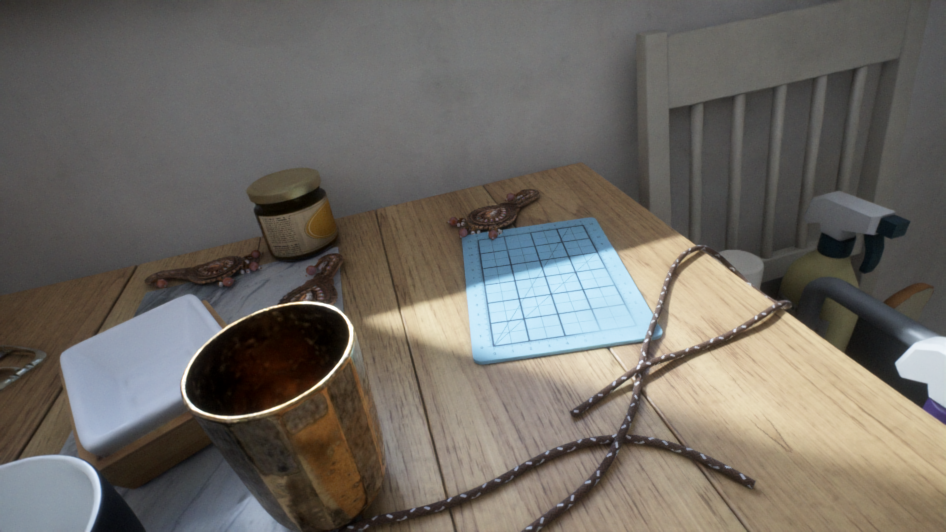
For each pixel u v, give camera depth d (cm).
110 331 33.9
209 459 29.9
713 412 28.4
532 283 40.8
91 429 26.6
